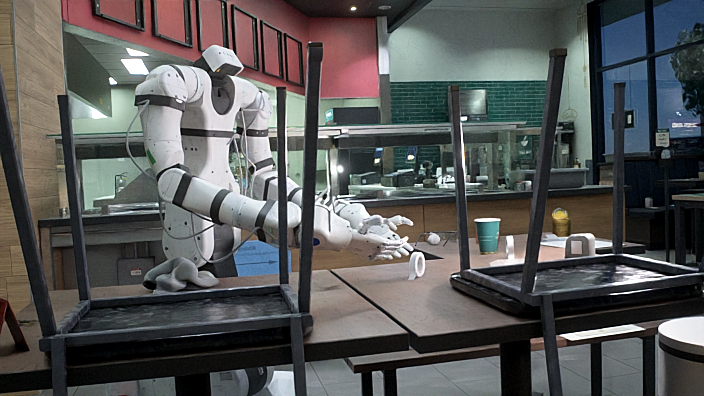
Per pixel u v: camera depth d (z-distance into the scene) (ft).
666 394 5.057
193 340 3.226
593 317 3.745
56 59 12.618
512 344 4.899
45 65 11.706
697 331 4.982
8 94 9.833
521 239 8.613
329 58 29.791
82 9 14.070
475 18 33.838
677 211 13.522
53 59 12.361
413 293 4.621
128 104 35.531
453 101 4.447
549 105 3.195
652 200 23.514
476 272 4.423
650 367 7.094
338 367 10.946
